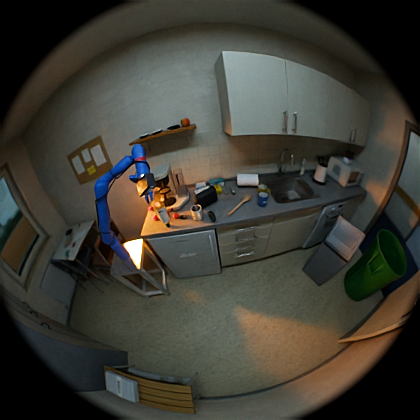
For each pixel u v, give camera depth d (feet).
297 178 4.377
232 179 4.662
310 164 4.490
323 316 2.877
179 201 3.907
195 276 5.060
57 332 1.073
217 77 2.444
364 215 3.761
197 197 3.437
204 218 3.450
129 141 3.426
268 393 1.144
